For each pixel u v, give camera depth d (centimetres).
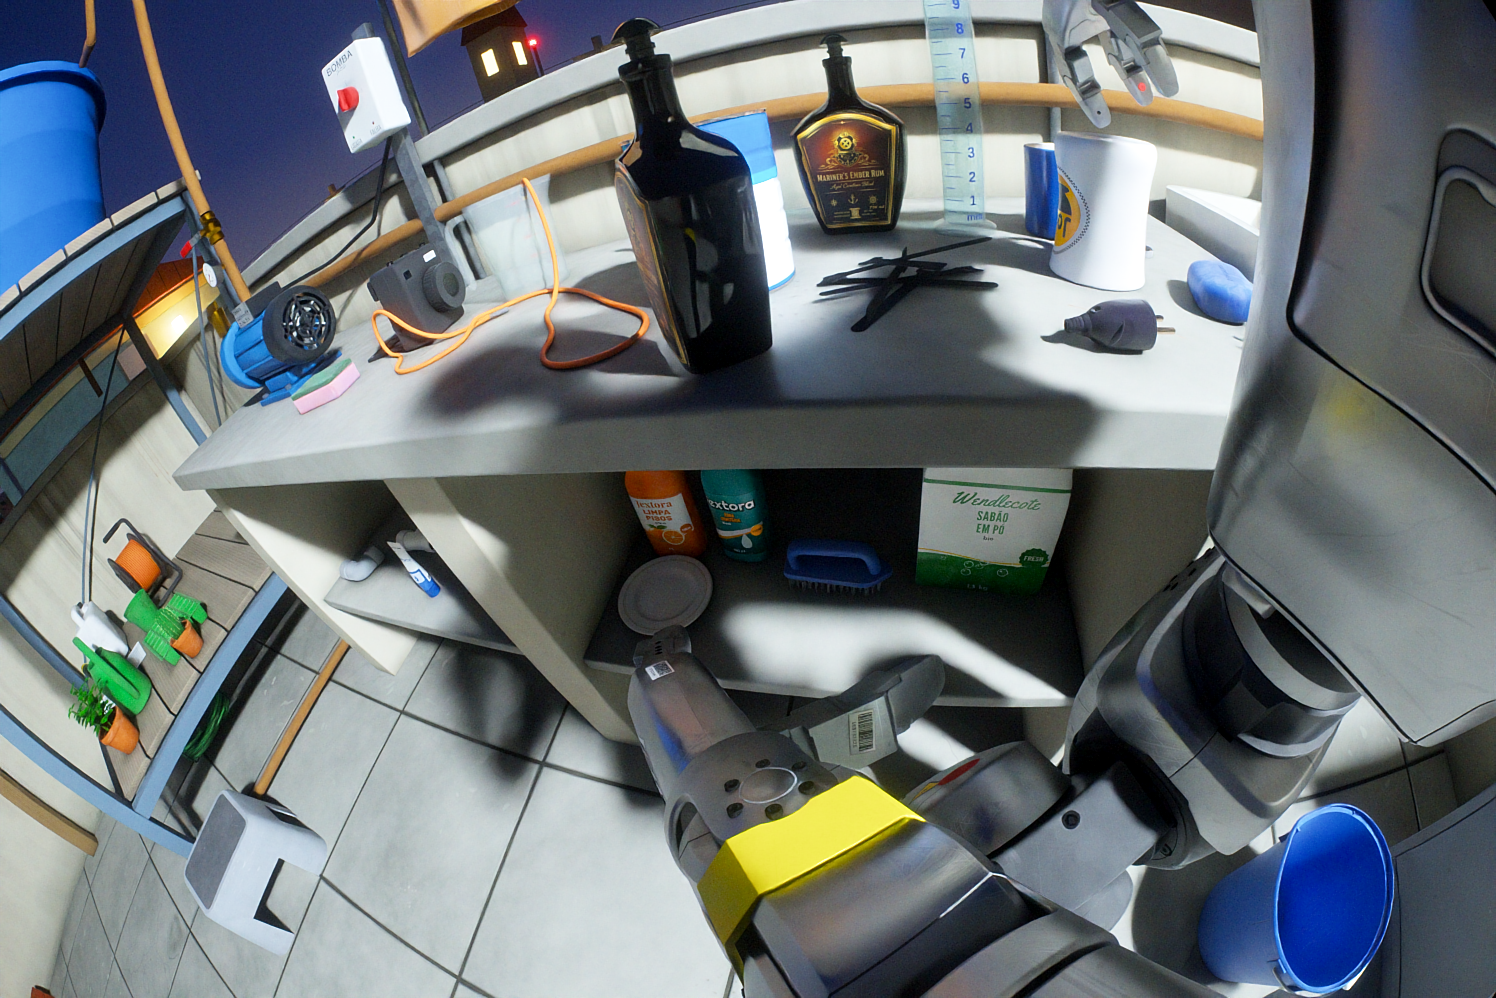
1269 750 11.1
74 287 53.5
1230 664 12.8
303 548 97.3
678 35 51.4
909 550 77.6
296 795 96.1
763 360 32.9
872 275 41.1
